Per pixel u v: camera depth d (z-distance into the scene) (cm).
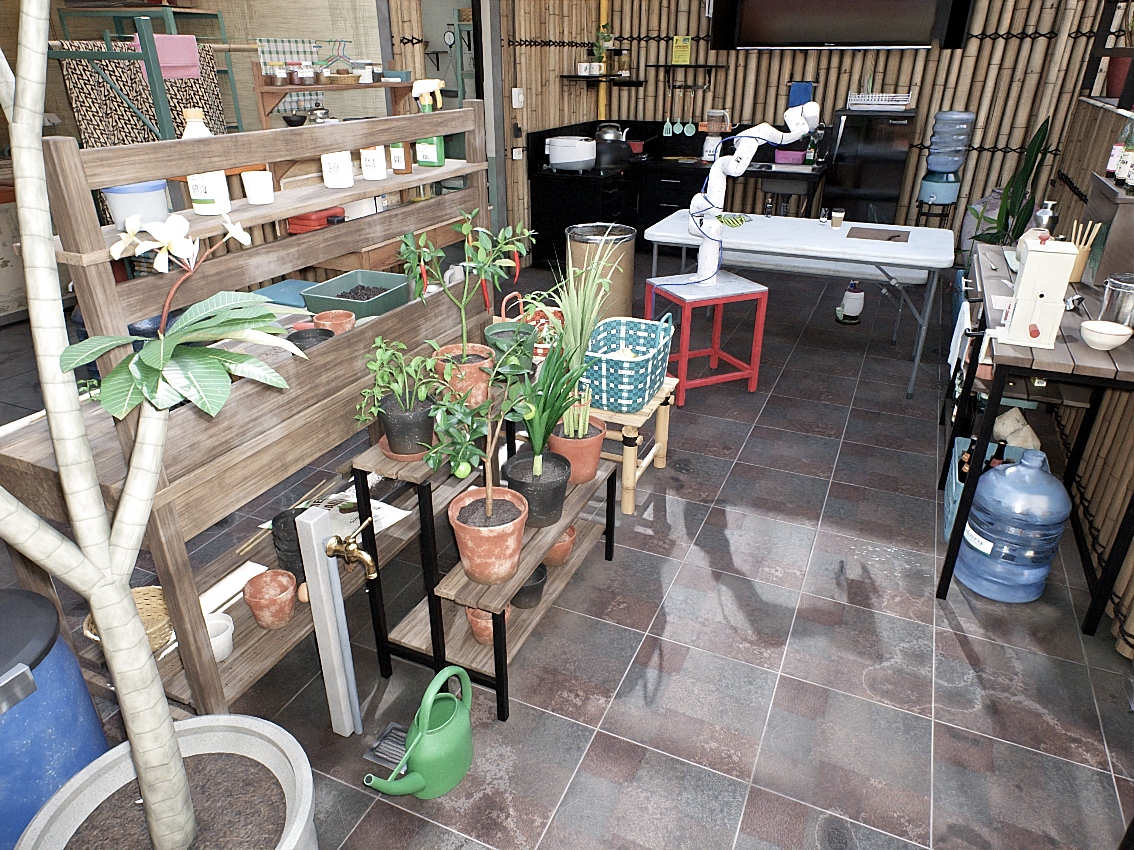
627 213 631.1
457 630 212.6
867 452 338.4
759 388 402.8
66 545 105.7
